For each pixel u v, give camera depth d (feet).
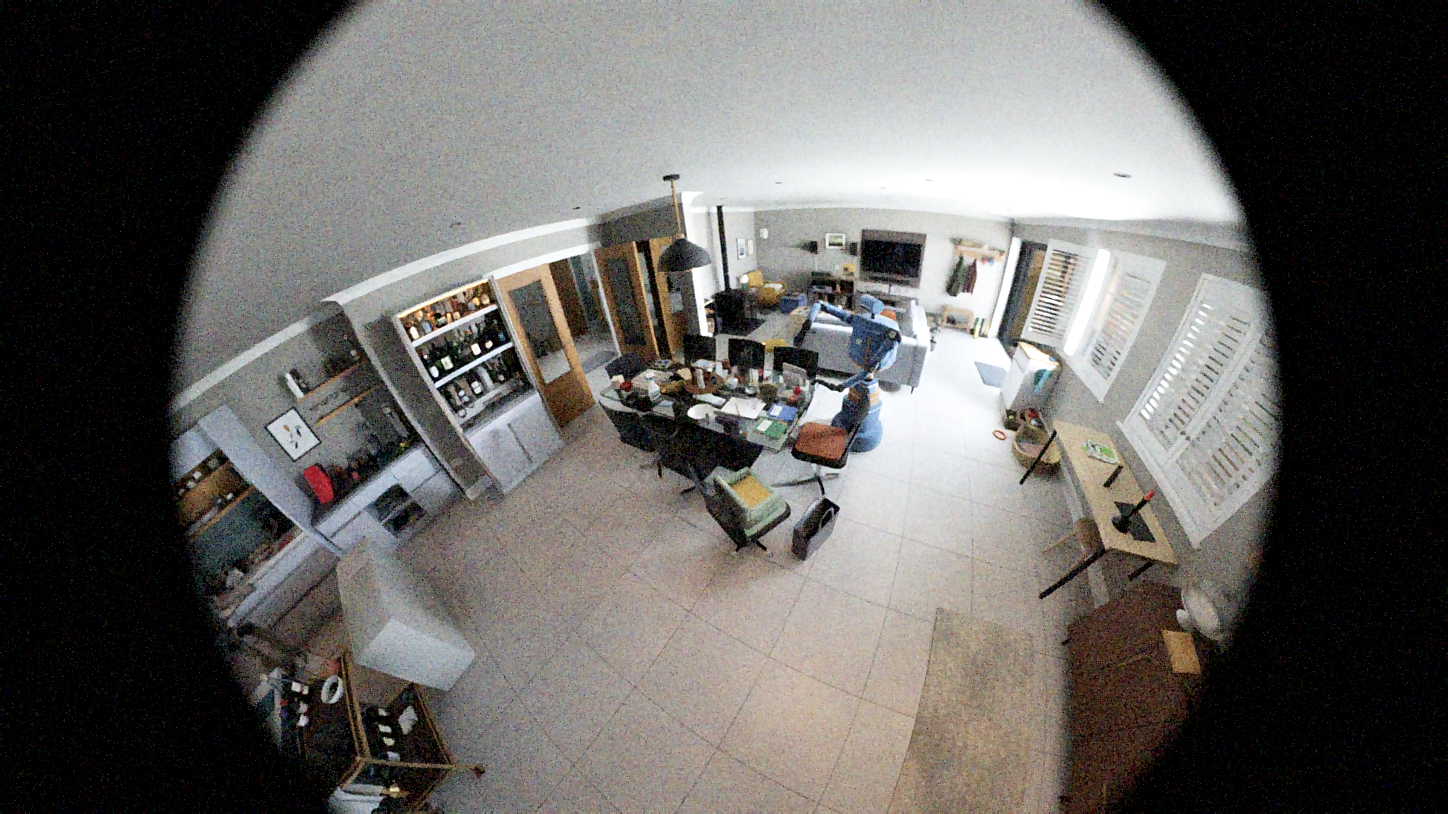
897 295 18.621
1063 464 6.490
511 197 3.734
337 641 3.790
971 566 5.371
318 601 3.959
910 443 9.074
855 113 2.273
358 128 0.684
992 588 4.803
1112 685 1.698
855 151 3.890
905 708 3.495
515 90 1.141
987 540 5.767
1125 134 0.868
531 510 8.308
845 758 3.054
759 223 21.109
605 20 0.783
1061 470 6.500
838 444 7.259
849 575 5.927
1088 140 1.275
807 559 6.431
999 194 5.668
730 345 10.438
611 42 0.973
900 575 5.667
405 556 6.595
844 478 8.303
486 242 7.159
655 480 9.065
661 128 2.564
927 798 2.178
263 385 3.312
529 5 0.541
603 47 1.001
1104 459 4.092
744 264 21.676
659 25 0.906
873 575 5.812
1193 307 2.094
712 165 4.870
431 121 1.033
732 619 5.479
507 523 7.881
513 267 8.306
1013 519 5.998
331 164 0.774
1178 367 2.561
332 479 5.176
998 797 1.768
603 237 11.094
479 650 4.670
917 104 1.809
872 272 18.830
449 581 6.074
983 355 13.807
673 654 4.935
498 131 1.579
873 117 2.323
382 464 6.334
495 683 4.131
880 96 1.789
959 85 1.290
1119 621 2.153
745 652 4.883
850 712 3.675
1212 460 1.659
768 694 4.174
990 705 3.019
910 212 15.168
